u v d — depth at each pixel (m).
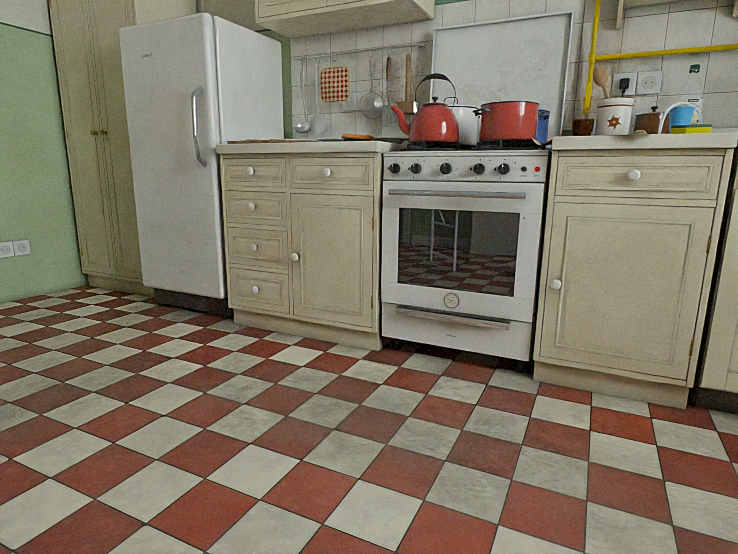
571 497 1.097
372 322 1.935
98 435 1.334
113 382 1.668
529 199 1.581
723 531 0.996
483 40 2.053
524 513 1.044
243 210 2.120
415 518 1.025
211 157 2.145
